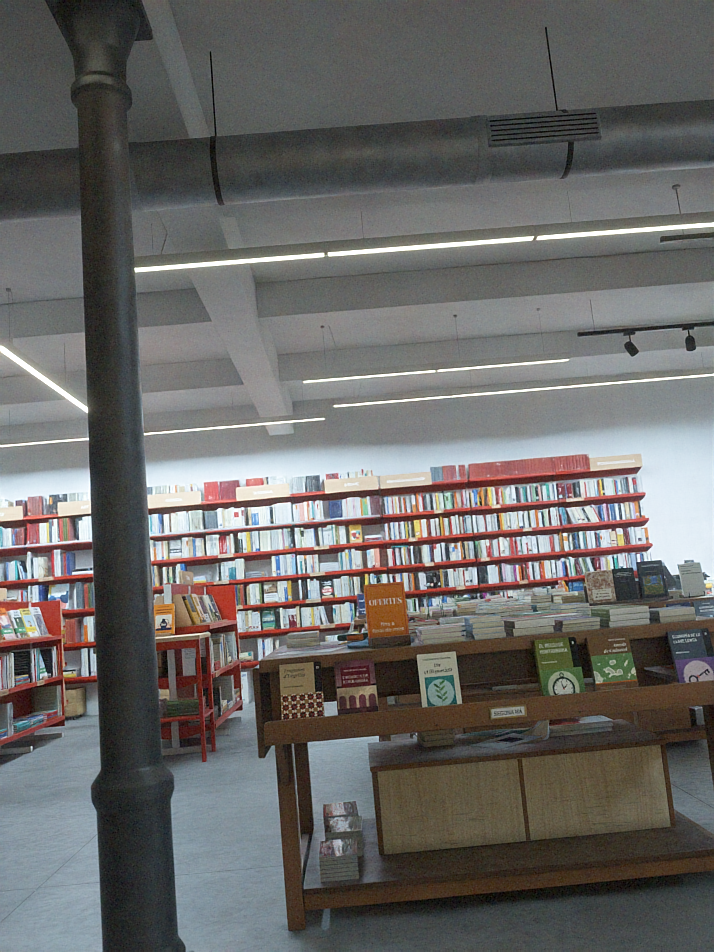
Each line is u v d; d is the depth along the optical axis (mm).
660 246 6432
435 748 3366
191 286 6407
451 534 9857
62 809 4884
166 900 2365
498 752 3169
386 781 3115
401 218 5568
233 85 3992
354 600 9944
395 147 3528
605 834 3082
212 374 8295
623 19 3760
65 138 4303
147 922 2315
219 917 2938
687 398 10357
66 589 9767
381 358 8334
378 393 10294
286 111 4243
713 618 2905
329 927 2761
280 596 9705
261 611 9916
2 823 4655
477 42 3834
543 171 3628
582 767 3128
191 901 3127
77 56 2733
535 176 3658
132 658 2436
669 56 4060
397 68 3974
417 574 10010
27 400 8241
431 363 7527
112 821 2349
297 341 7979
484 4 3586
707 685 2730
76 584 9699
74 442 10210
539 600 5684
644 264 6502
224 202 3649
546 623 2906
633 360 9789
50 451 10191
